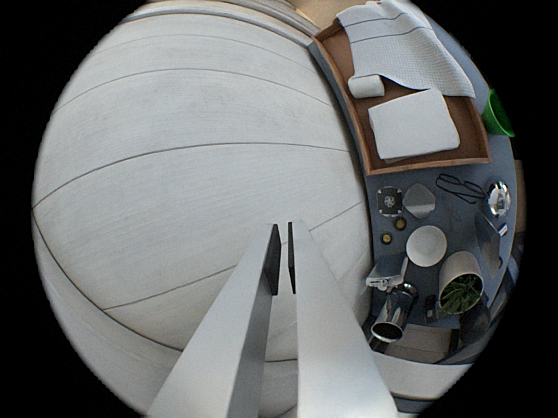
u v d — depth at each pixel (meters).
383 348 0.571
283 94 0.211
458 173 0.140
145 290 0.087
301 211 0.210
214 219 0.138
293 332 0.187
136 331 0.066
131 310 0.071
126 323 0.062
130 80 0.064
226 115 0.150
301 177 0.216
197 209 0.129
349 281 0.294
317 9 0.463
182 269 0.114
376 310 0.367
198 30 0.101
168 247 0.109
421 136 0.171
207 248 0.131
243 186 0.160
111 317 0.051
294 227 0.060
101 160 0.064
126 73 0.055
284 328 0.177
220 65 0.140
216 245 0.137
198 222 0.128
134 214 0.090
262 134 0.180
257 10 0.326
